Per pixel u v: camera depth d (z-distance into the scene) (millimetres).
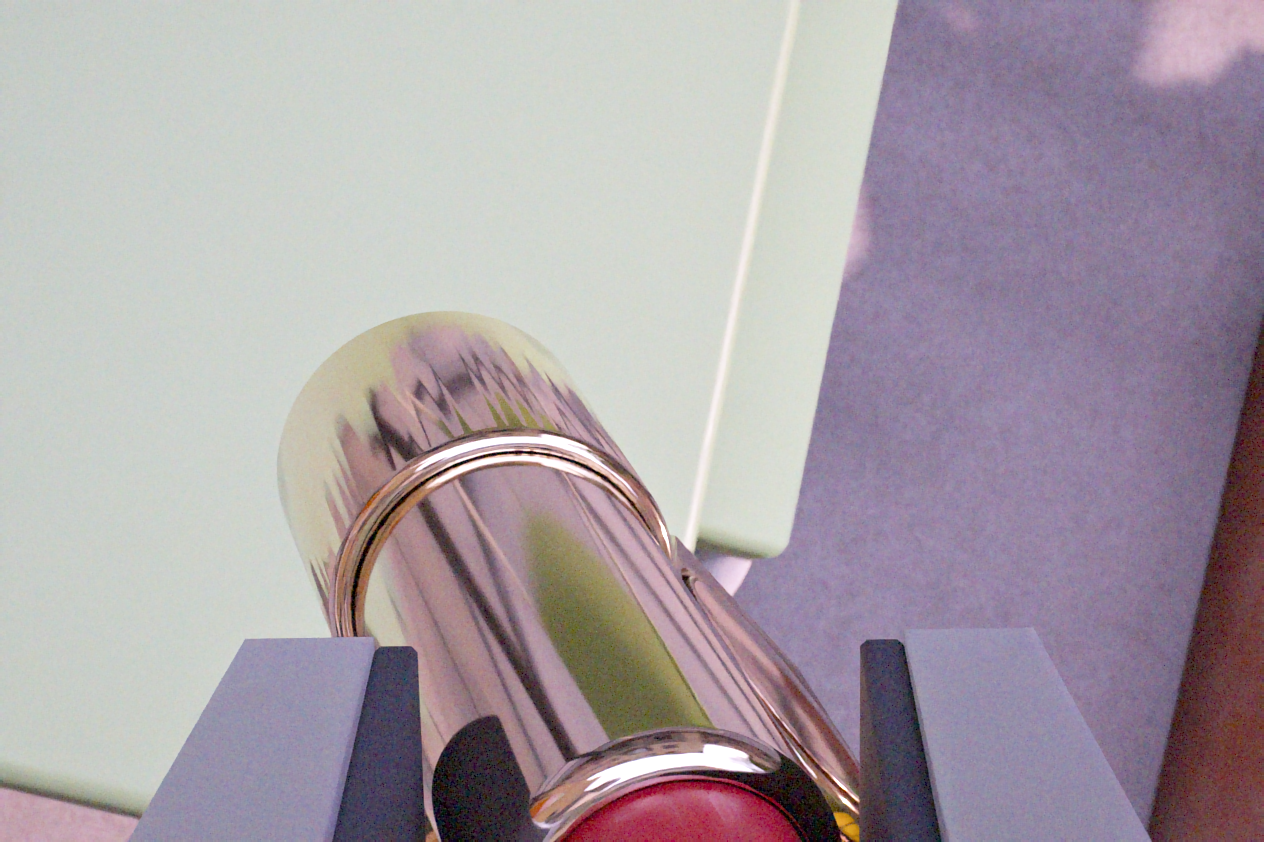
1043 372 1207
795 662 1156
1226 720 1164
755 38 655
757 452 663
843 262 675
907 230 1192
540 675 143
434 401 171
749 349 665
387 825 130
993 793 127
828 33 680
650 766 135
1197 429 1230
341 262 616
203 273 606
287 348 610
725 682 144
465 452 166
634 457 635
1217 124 1248
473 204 628
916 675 140
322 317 614
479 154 629
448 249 625
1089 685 1200
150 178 604
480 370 175
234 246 609
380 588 162
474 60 631
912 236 1192
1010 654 142
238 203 610
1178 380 1229
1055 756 131
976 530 1189
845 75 680
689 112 648
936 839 126
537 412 169
